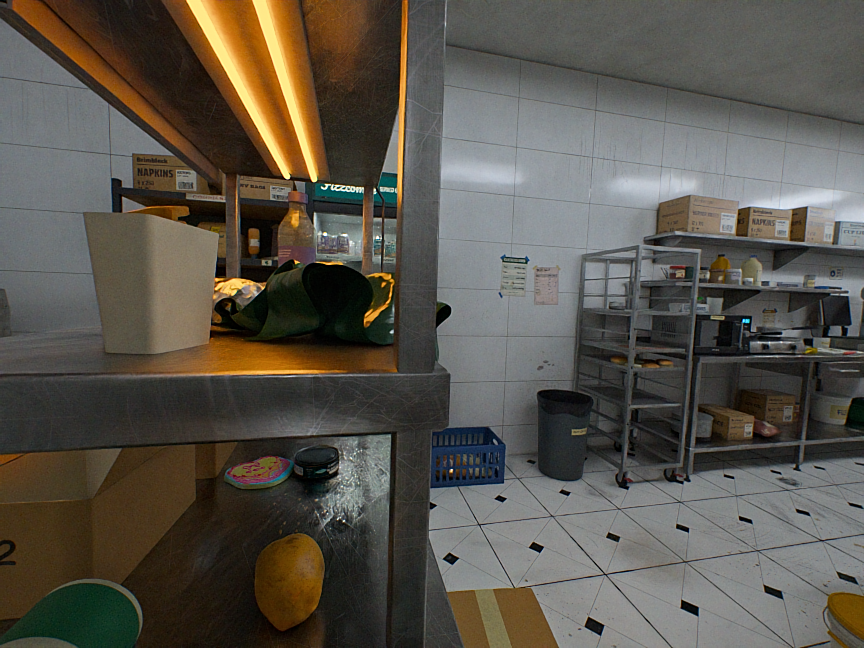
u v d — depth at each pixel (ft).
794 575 5.650
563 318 9.615
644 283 9.890
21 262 6.958
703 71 9.020
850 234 10.441
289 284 1.151
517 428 9.574
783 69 8.851
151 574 1.465
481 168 8.800
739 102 10.299
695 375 8.331
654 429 9.677
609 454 9.888
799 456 9.234
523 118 8.933
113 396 0.680
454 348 9.013
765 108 10.513
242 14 1.193
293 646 1.187
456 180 8.688
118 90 1.611
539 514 7.013
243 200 6.378
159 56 1.467
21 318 7.028
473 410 9.257
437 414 0.824
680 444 8.296
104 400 0.678
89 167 7.075
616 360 8.512
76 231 7.110
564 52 8.492
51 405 0.660
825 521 7.118
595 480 8.423
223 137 2.225
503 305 9.210
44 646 0.860
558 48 8.364
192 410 0.712
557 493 7.798
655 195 9.936
